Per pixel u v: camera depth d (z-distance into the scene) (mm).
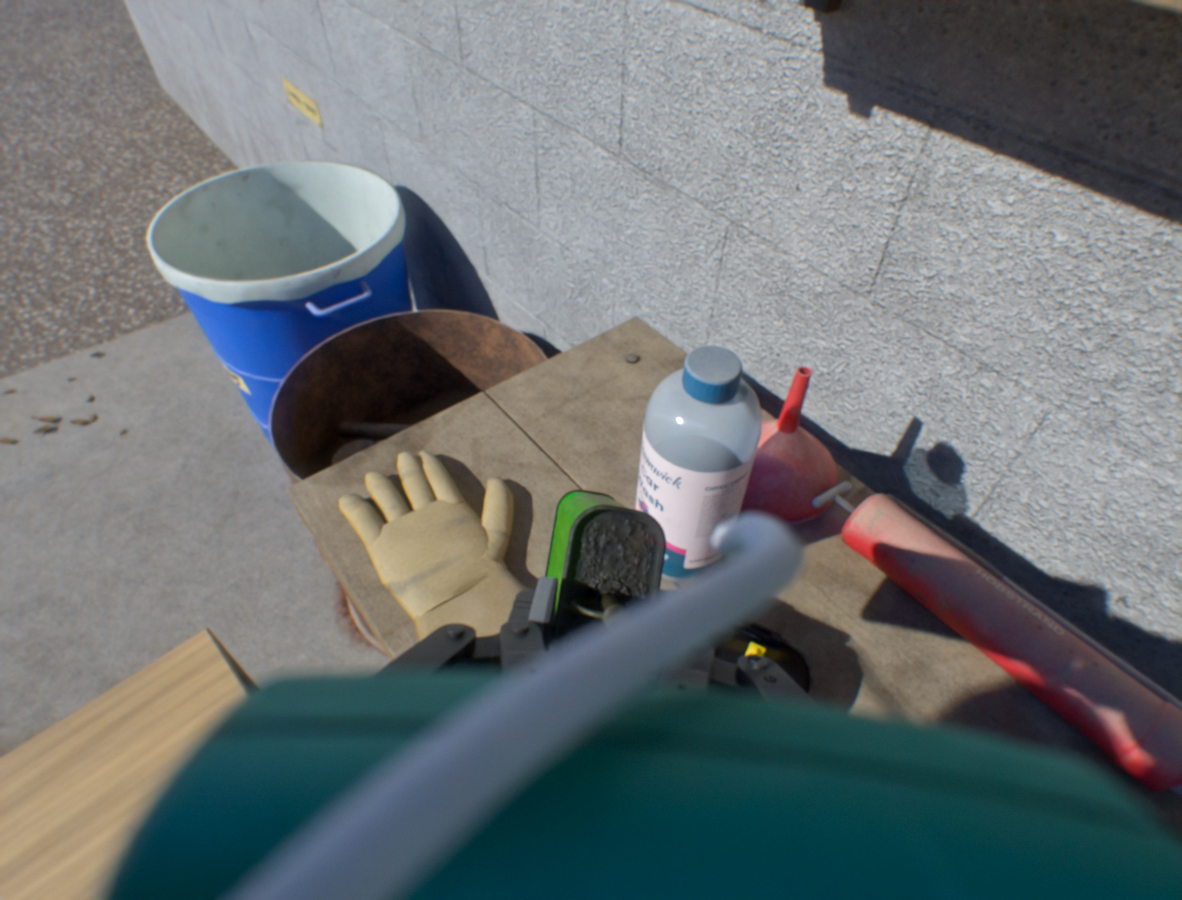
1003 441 672
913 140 606
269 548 1620
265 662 1431
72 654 1433
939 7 542
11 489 1720
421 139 1387
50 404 1925
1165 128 468
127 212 2652
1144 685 533
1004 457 679
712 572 52
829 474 668
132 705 530
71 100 3343
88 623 1481
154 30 2956
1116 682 497
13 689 1381
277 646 1455
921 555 574
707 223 856
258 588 1547
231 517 1678
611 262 1059
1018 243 577
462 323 1359
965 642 577
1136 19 454
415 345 1396
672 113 818
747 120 737
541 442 721
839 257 724
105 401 1938
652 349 828
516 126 1094
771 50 676
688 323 979
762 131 728
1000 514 714
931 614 594
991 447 685
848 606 598
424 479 653
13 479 1742
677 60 775
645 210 938
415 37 1217
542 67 972
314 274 1244
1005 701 543
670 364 810
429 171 1427
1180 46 443
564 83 950
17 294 2283
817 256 746
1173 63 449
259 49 1941
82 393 1957
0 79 3497
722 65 730
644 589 252
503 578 587
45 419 1877
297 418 1254
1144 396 554
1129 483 596
